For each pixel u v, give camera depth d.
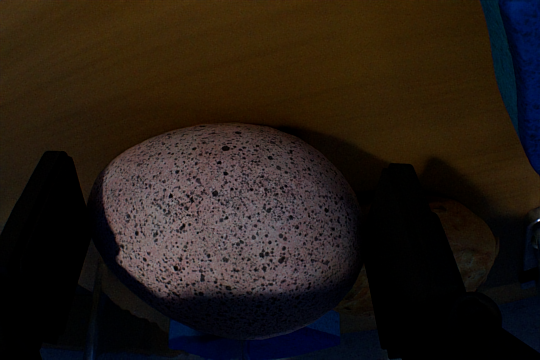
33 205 0.082
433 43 0.099
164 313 0.102
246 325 0.095
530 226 0.168
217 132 0.102
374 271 0.107
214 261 0.088
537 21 0.060
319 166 0.102
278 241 0.089
